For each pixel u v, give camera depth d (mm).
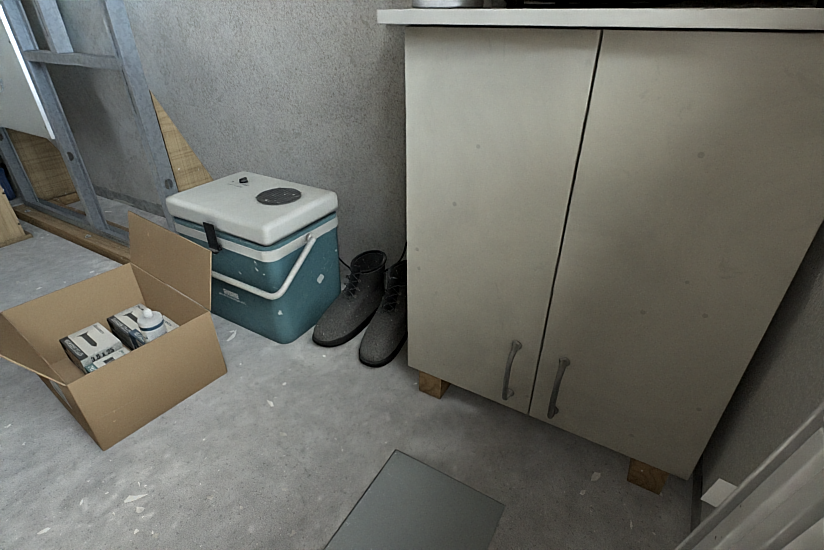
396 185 1253
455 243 830
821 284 557
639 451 826
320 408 1040
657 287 673
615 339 748
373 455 930
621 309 719
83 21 1661
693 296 652
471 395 1075
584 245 703
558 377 799
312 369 1153
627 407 796
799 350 563
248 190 1237
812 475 300
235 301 1252
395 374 1137
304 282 1212
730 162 557
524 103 653
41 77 1494
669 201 612
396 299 1197
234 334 1278
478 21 600
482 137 710
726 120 540
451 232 823
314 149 1352
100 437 922
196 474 892
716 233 600
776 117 515
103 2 1103
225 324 1319
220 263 1198
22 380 1120
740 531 352
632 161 614
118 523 807
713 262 618
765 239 574
